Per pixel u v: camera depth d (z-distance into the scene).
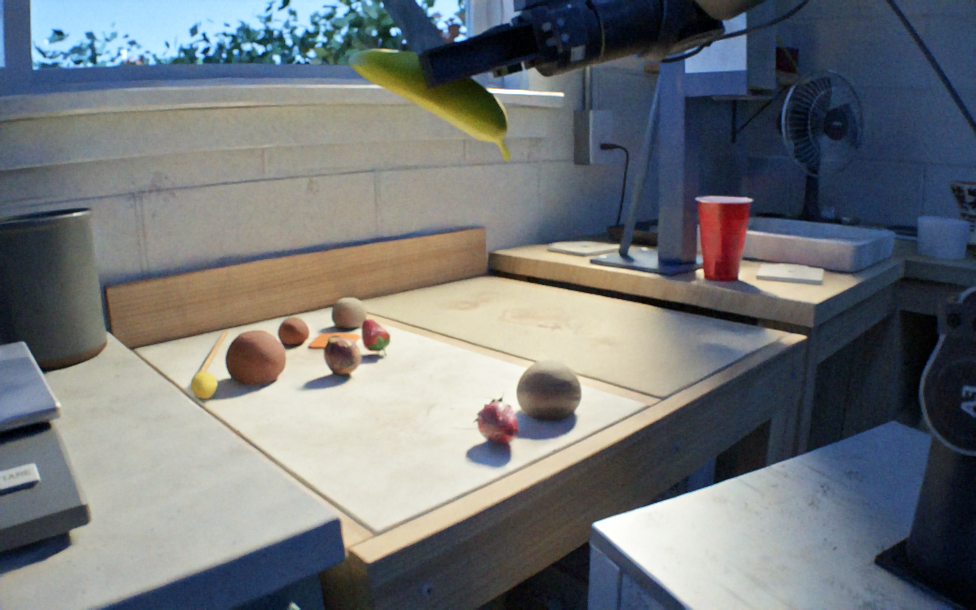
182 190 0.923
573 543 0.577
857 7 1.697
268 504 0.412
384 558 0.432
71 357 0.678
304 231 1.073
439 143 1.229
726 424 0.747
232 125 0.944
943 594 0.337
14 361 0.497
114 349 0.744
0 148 0.729
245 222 1.000
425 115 1.180
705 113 1.844
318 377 0.767
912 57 1.620
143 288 0.887
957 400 0.322
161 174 0.898
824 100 1.520
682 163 1.085
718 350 0.831
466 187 1.291
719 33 0.509
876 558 0.380
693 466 0.708
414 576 0.453
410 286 1.212
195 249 0.952
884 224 1.766
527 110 1.348
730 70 0.961
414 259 1.208
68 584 0.318
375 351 0.841
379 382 0.748
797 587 0.368
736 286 1.002
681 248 1.119
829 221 1.546
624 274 1.122
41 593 0.307
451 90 0.454
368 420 0.645
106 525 0.379
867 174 1.787
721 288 0.996
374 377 0.765
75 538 0.362
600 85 1.512
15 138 0.740
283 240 1.050
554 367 0.635
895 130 1.701
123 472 0.448
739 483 0.496
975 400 0.313
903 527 0.416
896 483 0.475
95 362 0.696
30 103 0.720
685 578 0.387
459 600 0.489
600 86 1.513
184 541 0.367
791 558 0.397
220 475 0.449
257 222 1.014
